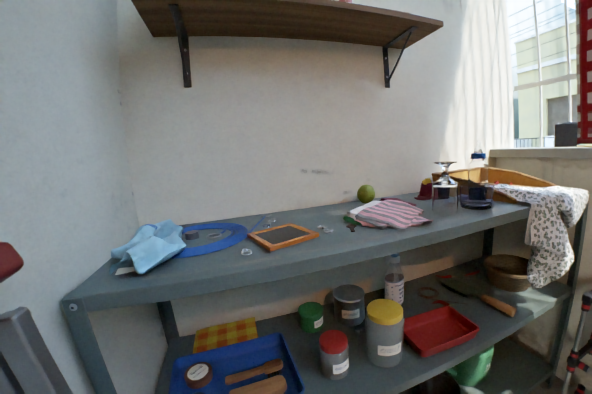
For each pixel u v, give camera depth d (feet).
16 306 0.787
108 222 1.670
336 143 2.780
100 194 1.599
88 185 1.454
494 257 3.132
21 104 0.910
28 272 0.874
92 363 1.040
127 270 1.296
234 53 2.331
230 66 2.336
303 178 2.710
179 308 2.454
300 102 2.597
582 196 2.231
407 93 2.995
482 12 3.263
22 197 0.894
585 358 2.545
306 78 2.585
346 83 2.731
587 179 2.486
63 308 0.979
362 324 2.479
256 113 2.472
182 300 2.456
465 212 1.994
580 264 2.612
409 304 2.733
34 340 0.556
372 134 2.907
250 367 1.994
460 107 3.296
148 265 1.264
